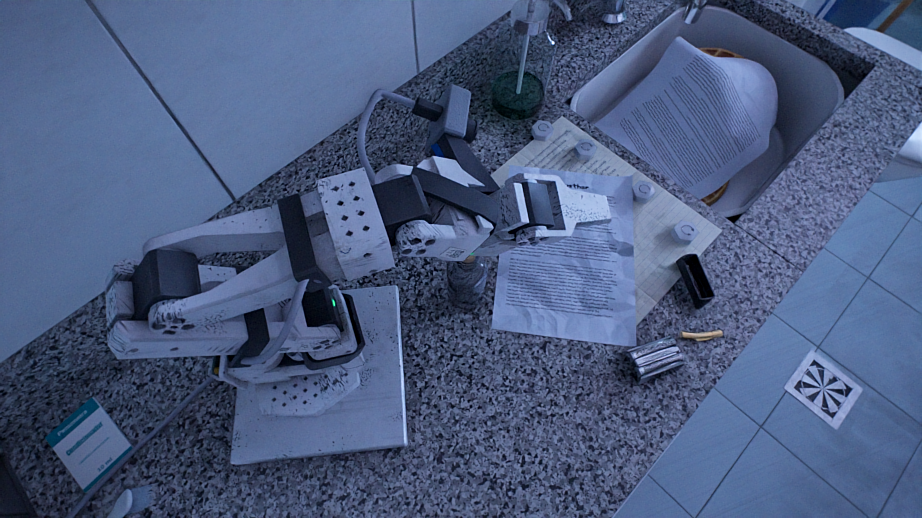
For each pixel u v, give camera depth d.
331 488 0.443
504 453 0.456
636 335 0.505
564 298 0.523
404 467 0.451
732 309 0.517
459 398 0.478
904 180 1.610
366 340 0.487
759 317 0.513
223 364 0.396
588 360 0.494
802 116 0.767
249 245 0.282
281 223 0.272
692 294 0.511
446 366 0.492
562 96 0.667
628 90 0.863
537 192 0.316
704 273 0.510
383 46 0.505
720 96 0.697
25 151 0.329
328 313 0.353
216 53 0.380
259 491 0.443
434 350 0.499
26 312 0.411
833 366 1.341
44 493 0.443
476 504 0.437
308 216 0.270
